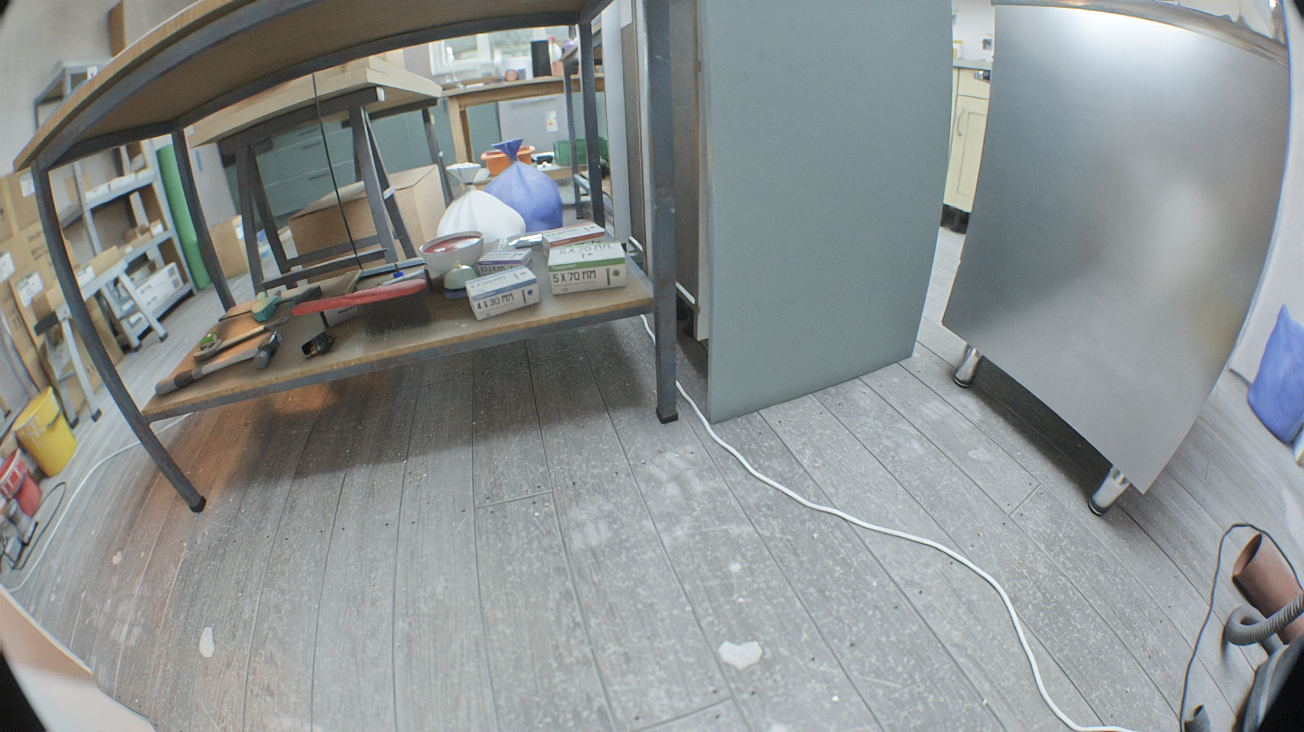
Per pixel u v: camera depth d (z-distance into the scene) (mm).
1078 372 501
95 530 341
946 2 542
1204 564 239
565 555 561
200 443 684
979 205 672
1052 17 366
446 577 513
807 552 541
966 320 763
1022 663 310
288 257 2046
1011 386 805
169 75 283
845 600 466
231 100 563
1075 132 418
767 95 540
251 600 401
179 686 210
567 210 2224
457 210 1355
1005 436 675
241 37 327
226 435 722
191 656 267
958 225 1986
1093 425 469
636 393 879
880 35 542
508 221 1439
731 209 604
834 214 670
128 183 1023
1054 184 492
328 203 1295
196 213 633
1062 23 353
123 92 193
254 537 506
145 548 386
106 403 755
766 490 647
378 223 1024
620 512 625
